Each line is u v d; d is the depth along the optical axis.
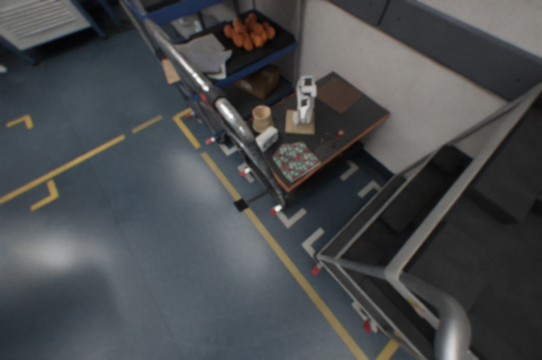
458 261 0.288
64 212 1.227
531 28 0.499
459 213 0.348
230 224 1.196
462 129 0.769
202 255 1.121
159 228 1.185
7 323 0.984
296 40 1.093
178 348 0.942
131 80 1.739
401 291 0.306
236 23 1.015
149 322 0.986
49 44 1.960
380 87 0.936
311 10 0.973
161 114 1.570
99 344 0.948
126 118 1.552
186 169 1.358
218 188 1.297
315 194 1.280
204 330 0.972
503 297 0.293
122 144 1.446
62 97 1.649
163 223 1.198
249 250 1.132
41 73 1.777
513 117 0.449
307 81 0.635
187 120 1.544
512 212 0.320
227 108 0.275
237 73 0.993
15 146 1.438
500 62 0.566
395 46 0.774
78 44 1.960
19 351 0.937
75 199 1.264
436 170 0.766
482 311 0.285
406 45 0.742
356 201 1.260
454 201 0.345
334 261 0.638
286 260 1.109
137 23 0.905
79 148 1.431
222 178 1.328
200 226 1.191
